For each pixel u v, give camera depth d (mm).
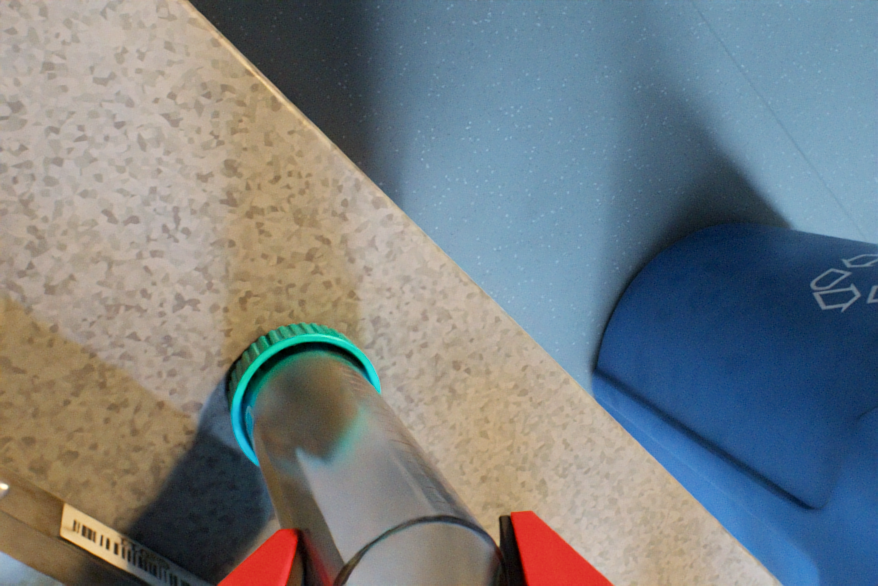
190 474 209
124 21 189
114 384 199
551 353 1305
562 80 1247
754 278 1126
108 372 198
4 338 189
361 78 1132
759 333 1037
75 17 186
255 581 121
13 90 183
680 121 1336
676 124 1334
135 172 195
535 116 1238
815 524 854
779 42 1388
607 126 1287
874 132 1494
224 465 212
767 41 1378
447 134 1190
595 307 1324
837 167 1473
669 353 1158
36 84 185
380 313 222
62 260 191
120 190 194
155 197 197
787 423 935
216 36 197
